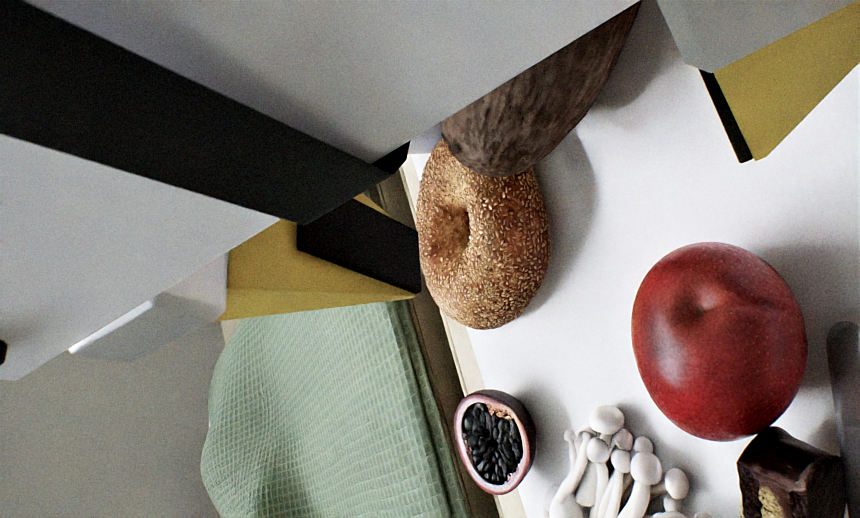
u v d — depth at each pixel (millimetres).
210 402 840
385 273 106
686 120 238
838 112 192
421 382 429
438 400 449
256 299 89
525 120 235
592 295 291
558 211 305
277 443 677
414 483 434
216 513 1262
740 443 233
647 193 258
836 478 187
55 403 1187
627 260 271
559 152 300
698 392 186
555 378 320
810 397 208
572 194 296
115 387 1252
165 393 1298
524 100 228
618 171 270
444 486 410
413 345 434
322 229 95
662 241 254
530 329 334
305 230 92
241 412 724
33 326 57
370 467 496
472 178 298
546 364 326
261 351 732
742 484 192
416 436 428
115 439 1217
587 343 297
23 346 62
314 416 612
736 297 183
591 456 271
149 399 1277
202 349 1373
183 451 1274
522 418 320
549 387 325
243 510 650
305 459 642
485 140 245
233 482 686
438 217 341
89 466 1177
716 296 187
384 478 473
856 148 188
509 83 226
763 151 76
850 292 194
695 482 252
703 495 249
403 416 440
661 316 197
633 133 261
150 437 1251
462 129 251
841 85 190
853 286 193
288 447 664
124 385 1262
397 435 449
